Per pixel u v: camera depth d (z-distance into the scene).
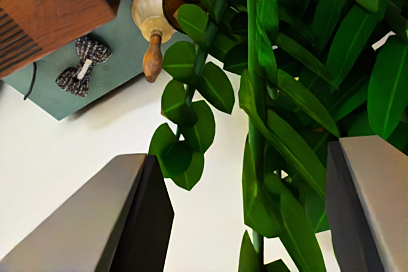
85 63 0.576
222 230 0.356
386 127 0.200
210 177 0.407
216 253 0.345
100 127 0.626
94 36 0.565
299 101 0.206
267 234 0.119
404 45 0.203
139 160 0.069
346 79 0.247
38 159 0.695
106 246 0.051
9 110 0.982
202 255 0.353
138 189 0.063
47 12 0.440
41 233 0.055
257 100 0.188
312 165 0.187
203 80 0.283
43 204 0.585
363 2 0.228
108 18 0.448
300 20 0.269
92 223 0.055
